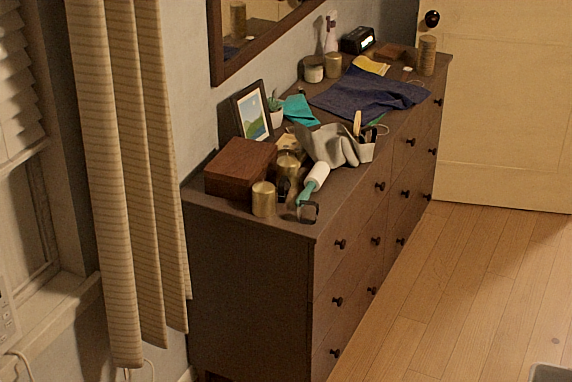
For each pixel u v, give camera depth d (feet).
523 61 10.908
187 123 7.681
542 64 10.882
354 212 8.176
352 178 7.972
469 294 10.581
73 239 6.540
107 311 6.537
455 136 11.732
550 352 9.688
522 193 12.051
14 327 5.852
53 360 6.586
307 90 9.638
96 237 6.123
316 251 7.323
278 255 7.495
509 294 10.587
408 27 11.915
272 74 9.233
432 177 11.503
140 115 5.777
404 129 9.268
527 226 11.890
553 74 10.931
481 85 11.216
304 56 9.998
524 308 10.355
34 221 6.421
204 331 8.577
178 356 8.760
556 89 11.041
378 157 8.365
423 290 10.644
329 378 9.308
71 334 6.736
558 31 10.591
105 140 5.610
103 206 5.939
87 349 7.023
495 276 10.900
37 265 6.597
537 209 12.156
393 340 9.844
